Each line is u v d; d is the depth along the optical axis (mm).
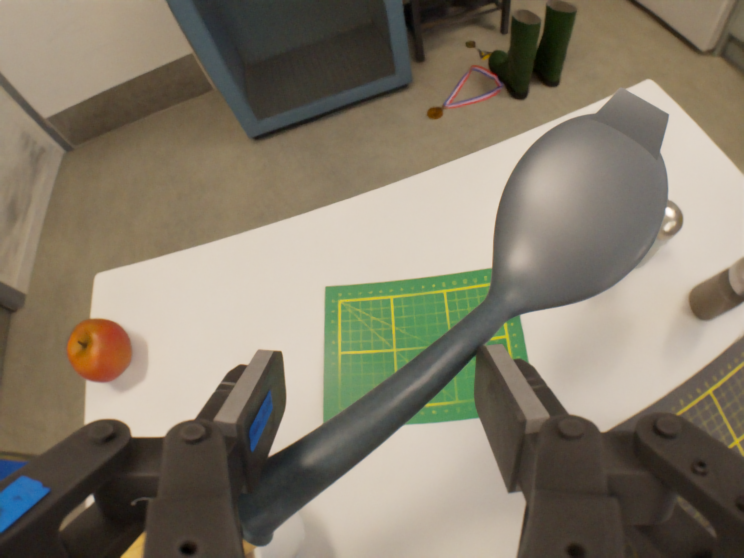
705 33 1175
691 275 256
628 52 1382
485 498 199
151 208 1441
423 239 364
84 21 1402
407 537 191
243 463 63
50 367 1030
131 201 1492
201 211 1375
